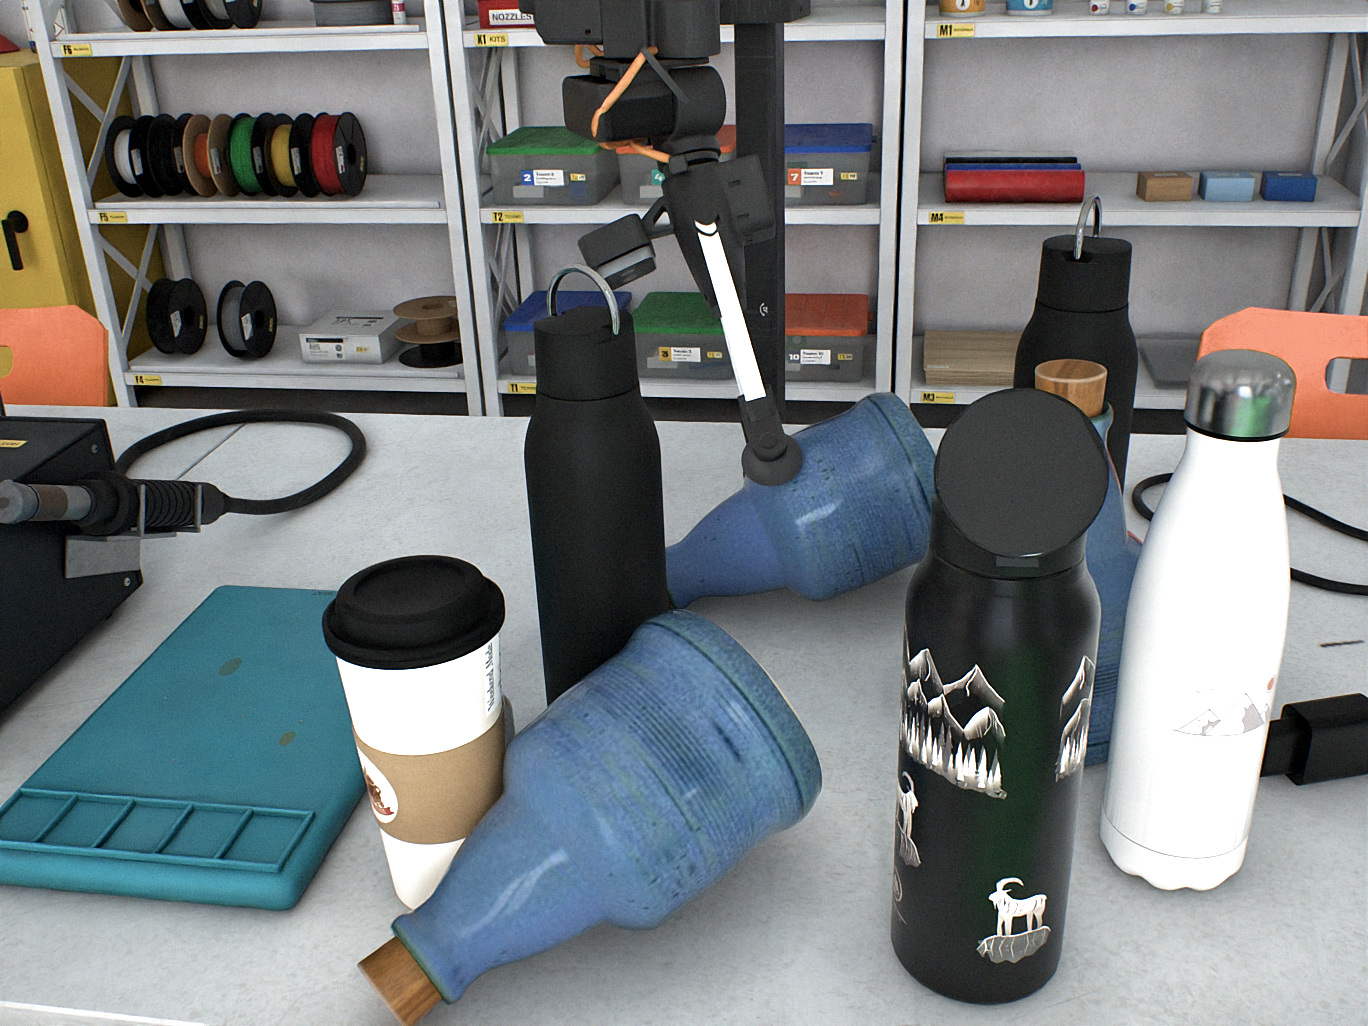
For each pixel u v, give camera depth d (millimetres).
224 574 989
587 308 678
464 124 2972
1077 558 507
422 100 3397
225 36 2983
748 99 1177
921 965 588
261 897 647
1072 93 3143
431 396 3556
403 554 1009
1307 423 1309
